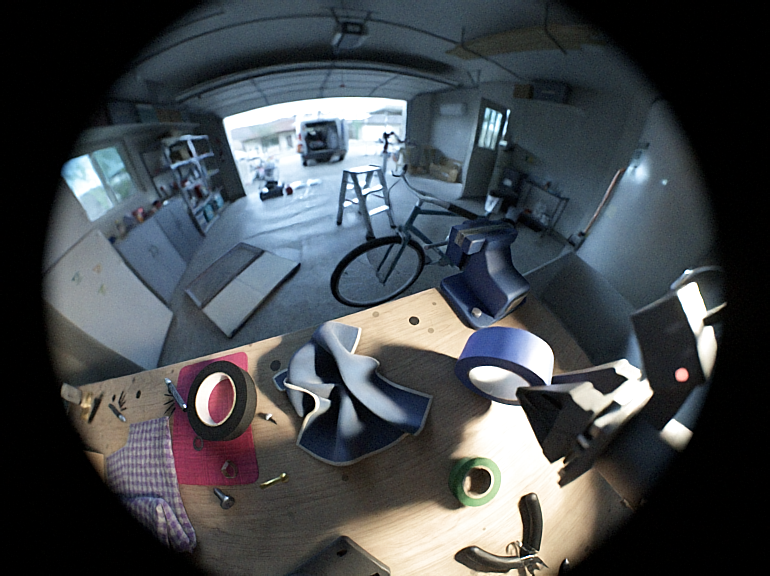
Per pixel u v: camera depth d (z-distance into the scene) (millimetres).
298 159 8221
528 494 103
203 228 2362
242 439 156
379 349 266
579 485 88
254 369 230
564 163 1767
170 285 1422
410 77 2036
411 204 2886
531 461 136
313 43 1087
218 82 1006
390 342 275
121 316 596
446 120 3584
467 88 2077
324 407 180
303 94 2489
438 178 4388
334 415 192
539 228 2582
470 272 316
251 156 4332
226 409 179
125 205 893
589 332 541
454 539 84
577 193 1778
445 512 111
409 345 271
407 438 180
